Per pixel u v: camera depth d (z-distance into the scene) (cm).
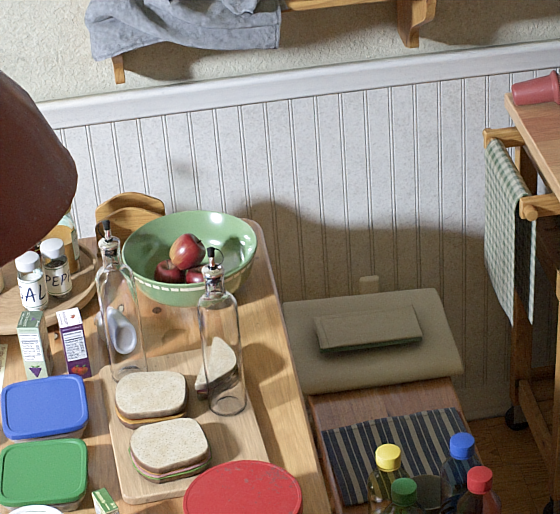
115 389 236.4
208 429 231.8
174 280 261.9
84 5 280.8
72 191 121.6
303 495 220.0
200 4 252.0
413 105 302.1
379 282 322.0
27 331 241.6
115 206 279.0
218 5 252.1
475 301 330.5
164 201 305.6
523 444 338.4
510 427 341.5
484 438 341.3
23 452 225.8
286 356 248.9
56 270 257.4
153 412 231.1
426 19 264.4
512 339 329.6
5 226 113.7
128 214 273.8
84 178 300.1
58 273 257.9
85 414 232.4
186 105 293.8
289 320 304.2
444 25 293.8
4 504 216.5
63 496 216.5
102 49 252.4
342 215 313.5
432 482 254.6
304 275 320.5
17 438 229.5
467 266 325.1
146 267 268.3
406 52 295.9
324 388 286.2
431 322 301.3
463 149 309.1
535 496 323.5
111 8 248.4
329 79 294.7
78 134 294.6
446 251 322.2
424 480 254.7
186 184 304.2
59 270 257.7
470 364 340.0
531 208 271.9
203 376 237.8
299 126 300.8
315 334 301.1
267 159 304.0
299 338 299.7
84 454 224.3
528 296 290.8
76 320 242.0
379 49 294.7
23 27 281.3
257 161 303.7
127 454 227.9
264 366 247.0
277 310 260.1
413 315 299.4
